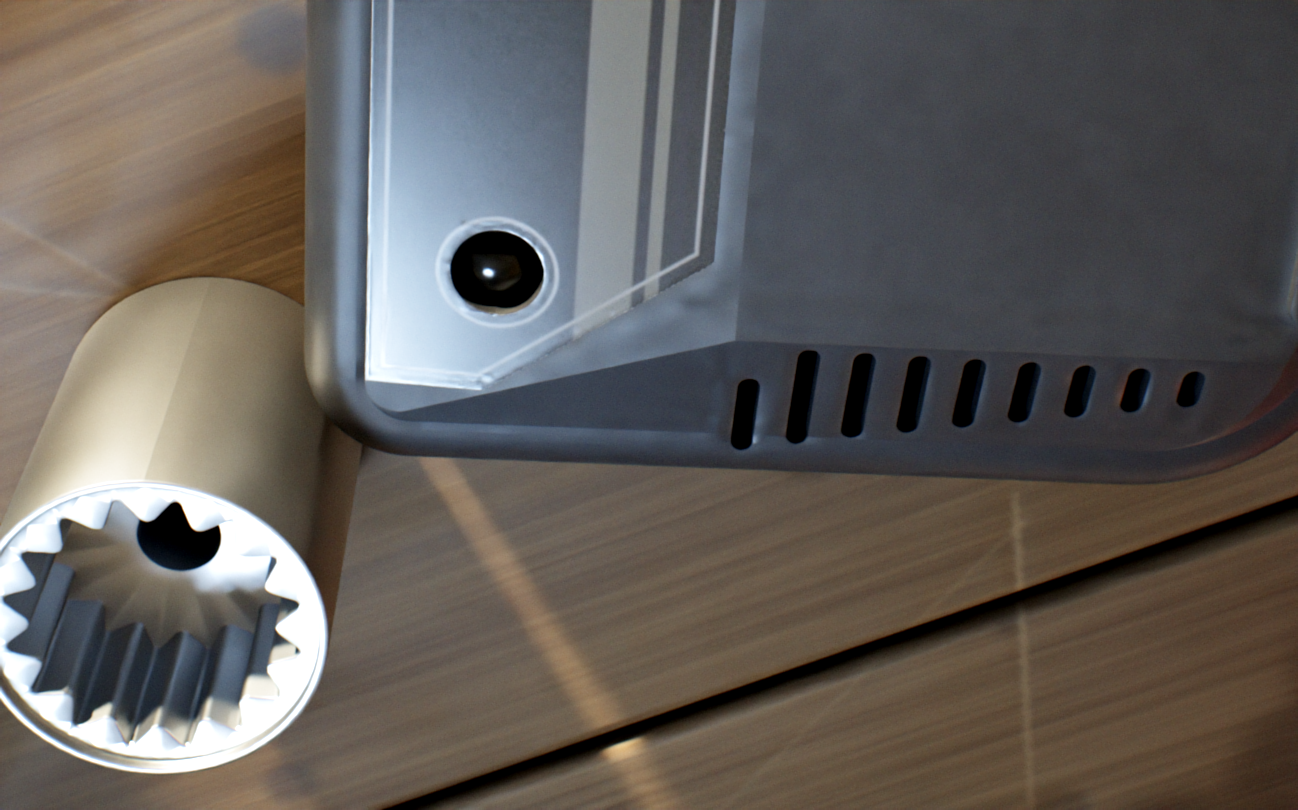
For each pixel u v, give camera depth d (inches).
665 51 7.81
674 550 10.09
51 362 9.64
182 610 8.96
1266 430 8.59
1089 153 7.96
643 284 8.16
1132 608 10.26
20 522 8.03
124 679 8.64
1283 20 7.78
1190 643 10.34
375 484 9.92
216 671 8.70
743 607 10.22
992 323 8.22
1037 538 10.11
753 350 8.25
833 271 8.12
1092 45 7.80
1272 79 7.87
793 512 10.03
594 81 7.87
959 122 7.90
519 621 10.22
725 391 8.39
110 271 9.48
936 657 10.34
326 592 8.27
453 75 7.90
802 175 7.97
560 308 8.23
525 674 10.33
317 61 7.98
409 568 10.09
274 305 9.40
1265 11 7.77
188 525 9.18
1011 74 7.84
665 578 10.15
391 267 8.21
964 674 10.38
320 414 8.99
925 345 8.25
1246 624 10.31
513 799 10.60
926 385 8.38
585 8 7.77
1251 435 8.59
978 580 10.19
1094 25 7.77
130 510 8.77
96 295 9.52
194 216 9.39
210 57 9.11
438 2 7.80
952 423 8.51
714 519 10.03
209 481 8.06
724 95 7.85
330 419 8.60
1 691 8.31
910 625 10.29
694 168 7.97
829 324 8.20
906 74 7.83
